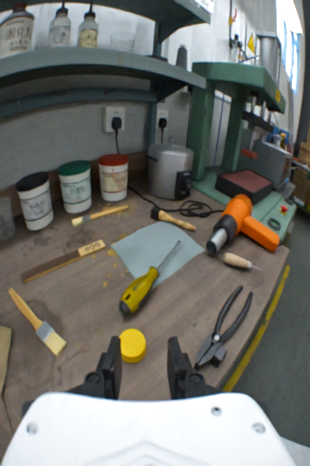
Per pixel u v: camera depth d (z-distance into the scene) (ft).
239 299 1.121
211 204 2.192
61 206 1.854
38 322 0.816
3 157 1.332
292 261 5.878
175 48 2.127
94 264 1.256
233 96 2.652
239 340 0.894
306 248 6.715
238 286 1.210
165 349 0.852
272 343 3.430
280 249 1.609
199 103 2.237
